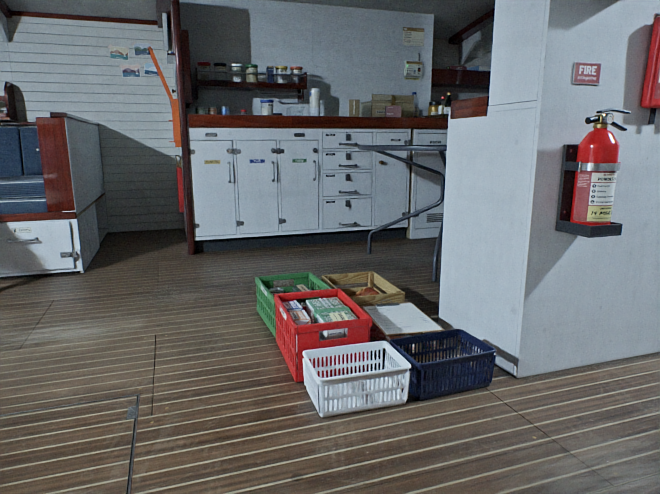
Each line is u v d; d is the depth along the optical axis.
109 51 3.997
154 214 4.368
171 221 4.429
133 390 1.542
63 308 2.313
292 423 1.357
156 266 3.097
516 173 1.542
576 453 1.221
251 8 3.765
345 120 3.567
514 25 1.504
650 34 1.497
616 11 1.440
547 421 1.362
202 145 3.304
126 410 1.427
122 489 1.101
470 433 1.307
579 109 1.470
